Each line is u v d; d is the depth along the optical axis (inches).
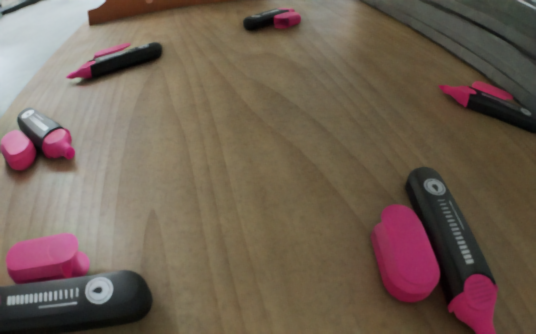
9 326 3.68
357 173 7.68
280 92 10.71
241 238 6.20
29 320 3.84
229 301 5.17
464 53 14.10
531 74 10.06
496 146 8.74
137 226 6.32
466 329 4.52
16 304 3.95
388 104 10.33
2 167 7.65
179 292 5.24
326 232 6.33
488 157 8.29
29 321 3.83
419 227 5.60
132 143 8.51
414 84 11.71
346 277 5.54
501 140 9.02
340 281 5.48
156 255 5.81
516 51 10.65
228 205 6.85
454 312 4.72
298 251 5.99
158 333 4.61
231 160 7.98
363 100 10.45
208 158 8.03
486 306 4.27
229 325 4.82
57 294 4.28
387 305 5.07
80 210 6.56
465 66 14.03
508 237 6.02
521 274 5.22
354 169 7.79
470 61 13.80
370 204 6.91
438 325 4.67
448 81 12.27
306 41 14.90
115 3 19.81
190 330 4.71
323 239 6.20
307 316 4.97
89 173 7.54
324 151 8.30
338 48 14.30
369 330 4.73
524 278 5.13
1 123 9.72
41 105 10.57
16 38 58.83
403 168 7.84
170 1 21.22
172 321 4.81
